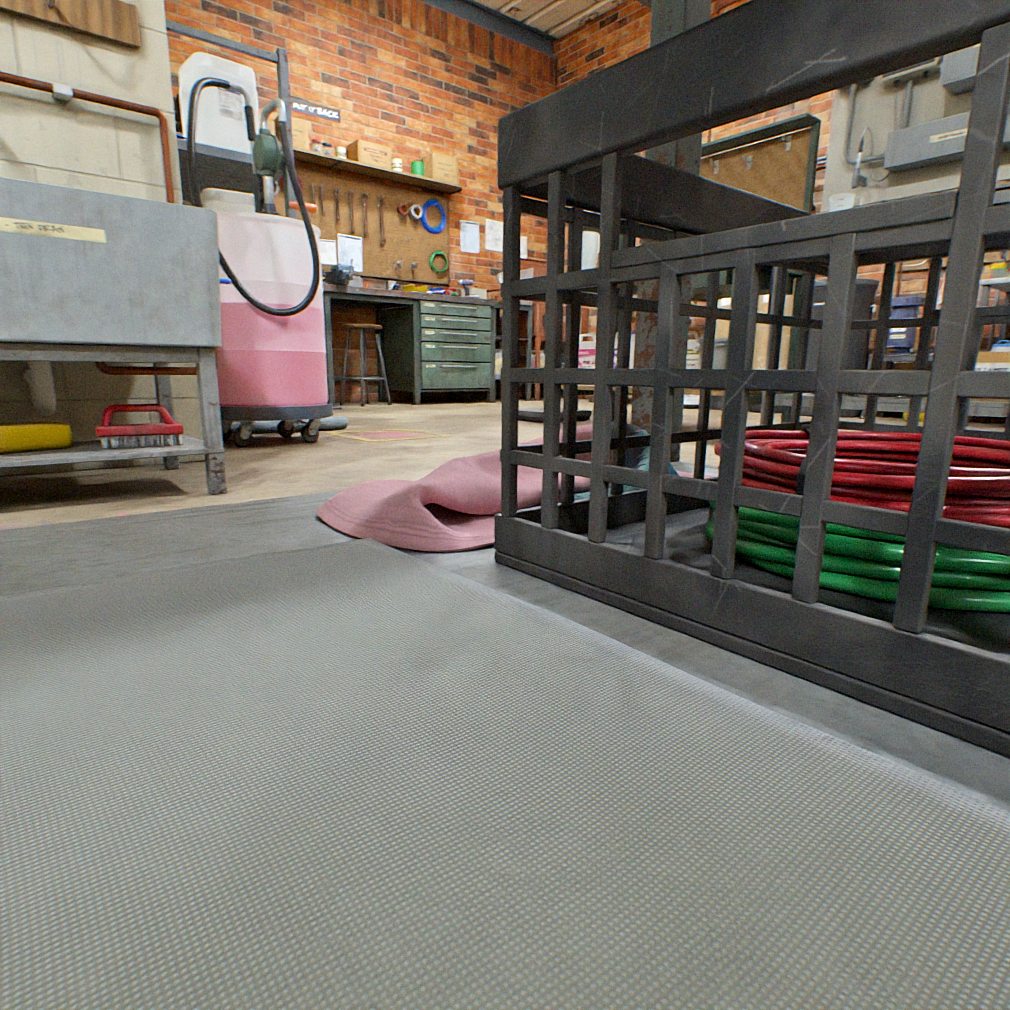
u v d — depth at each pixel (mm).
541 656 237
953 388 190
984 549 190
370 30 5238
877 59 194
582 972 116
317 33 4986
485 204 6222
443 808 159
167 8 4356
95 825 152
